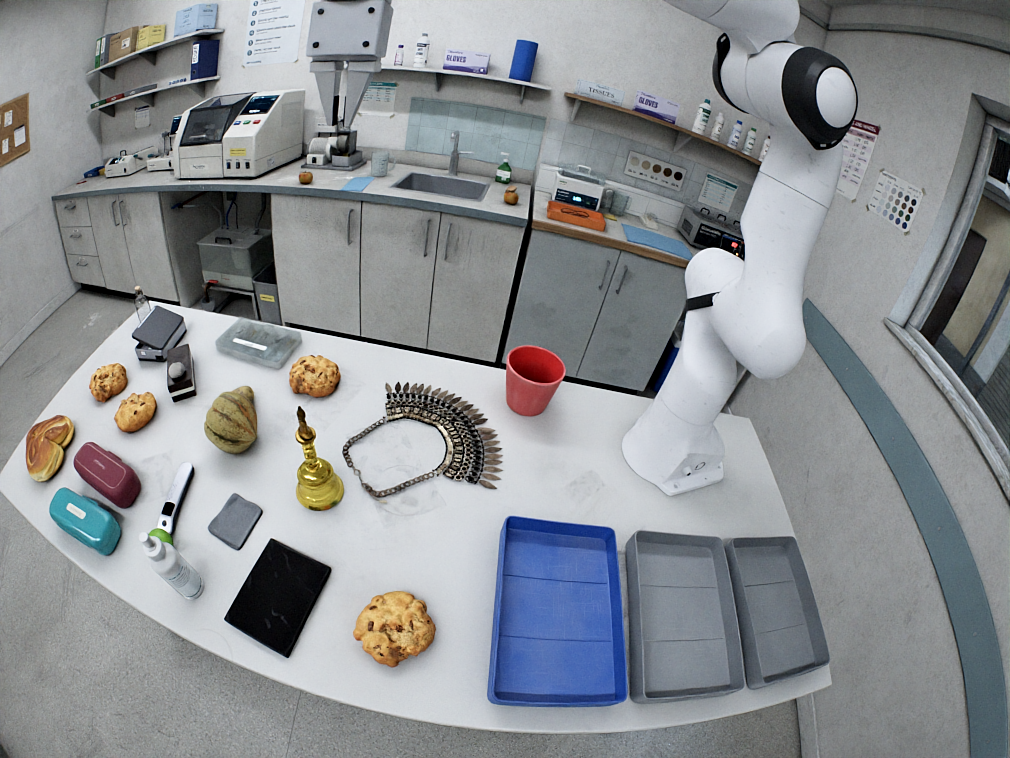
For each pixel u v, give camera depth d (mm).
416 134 1991
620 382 2193
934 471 811
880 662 735
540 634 459
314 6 238
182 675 781
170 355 631
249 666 340
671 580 544
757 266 450
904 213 1015
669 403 635
